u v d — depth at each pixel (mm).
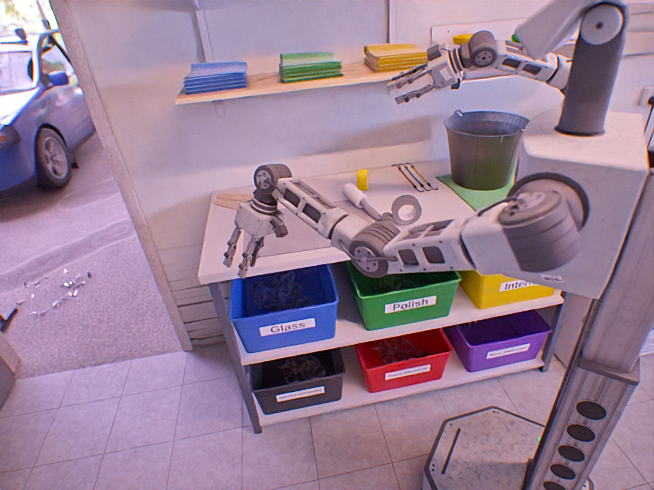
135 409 1904
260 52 1507
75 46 1376
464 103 1757
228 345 1455
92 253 3132
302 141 1715
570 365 975
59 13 1319
